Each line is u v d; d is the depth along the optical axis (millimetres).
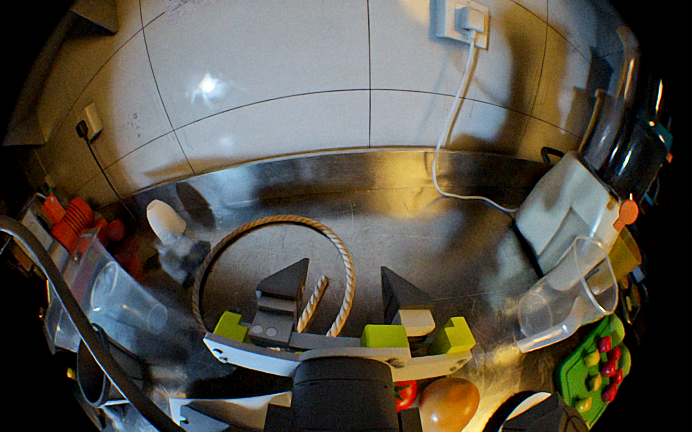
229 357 90
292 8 167
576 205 159
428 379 176
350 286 260
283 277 129
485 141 349
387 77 266
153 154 310
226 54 206
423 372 94
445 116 315
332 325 228
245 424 131
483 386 152
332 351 81
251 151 355
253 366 92
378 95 291
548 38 121
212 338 83
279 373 94
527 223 273
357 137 353
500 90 255
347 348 82
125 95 184
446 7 140
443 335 101
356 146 367
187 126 287
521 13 108
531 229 263
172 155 326
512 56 191
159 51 155
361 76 265
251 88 262
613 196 89
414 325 104
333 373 72
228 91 257
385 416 56
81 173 254
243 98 273
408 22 188
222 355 90
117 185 340
